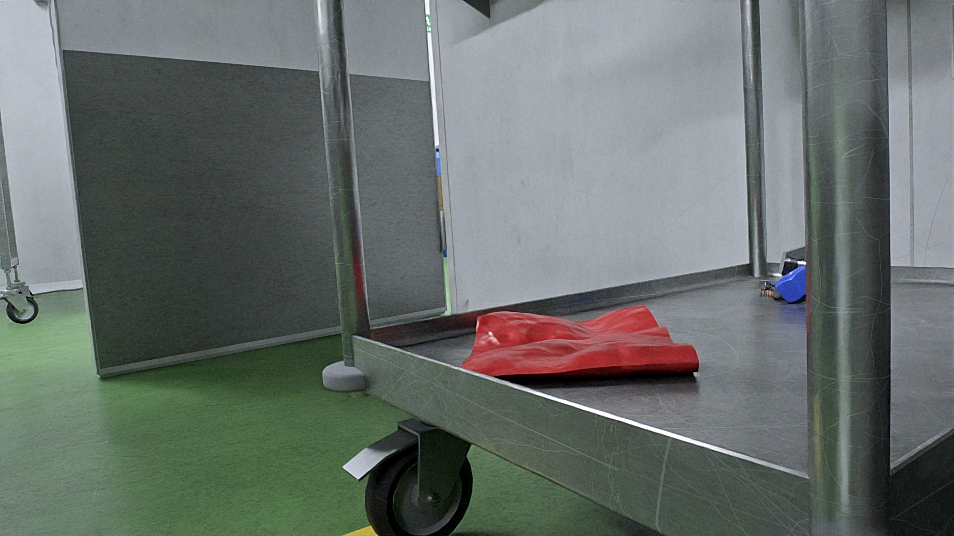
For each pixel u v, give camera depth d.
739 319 0.594
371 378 0.514
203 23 1.360
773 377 0.400
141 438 0.881
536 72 1.390
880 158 0.189
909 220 0.813
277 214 1.479
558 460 0.325
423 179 1.737
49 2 3.272
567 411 0.315
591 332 0.564
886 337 0.196
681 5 1.064
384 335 0.574
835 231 0.194
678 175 1.109
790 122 0.932
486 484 0.662
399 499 0.520
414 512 0.528
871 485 0.198
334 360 1.305
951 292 0.657
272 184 1.469
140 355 1.301
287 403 1.012
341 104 0.524
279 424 0.907
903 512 0.218
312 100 1.525
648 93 1.144
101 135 1.243
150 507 0.654
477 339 0.544
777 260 0.973
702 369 0.430
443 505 0.544
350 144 0.531
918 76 0.786
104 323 1.257
